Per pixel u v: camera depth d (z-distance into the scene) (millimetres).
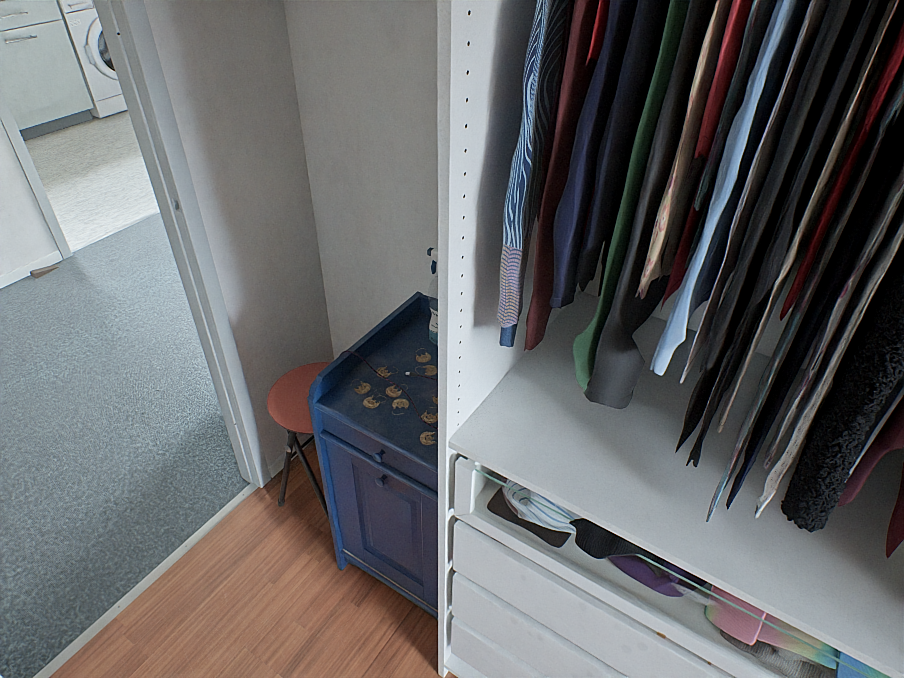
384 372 1578
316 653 1758
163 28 1336
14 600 1874
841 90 630
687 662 1066
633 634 1111
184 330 2857
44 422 2418
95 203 3783
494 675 1526
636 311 909
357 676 1712
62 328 2861
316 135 1746
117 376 2619
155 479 2214
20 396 2525
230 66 1503
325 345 2225
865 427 700
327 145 1742
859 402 687
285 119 1703
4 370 2642
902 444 783
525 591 1240
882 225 677
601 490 1038
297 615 1841
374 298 1982
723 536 974
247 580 1924
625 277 801
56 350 2743
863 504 1024
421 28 1390
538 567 1192
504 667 1472
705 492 1038
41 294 3061
